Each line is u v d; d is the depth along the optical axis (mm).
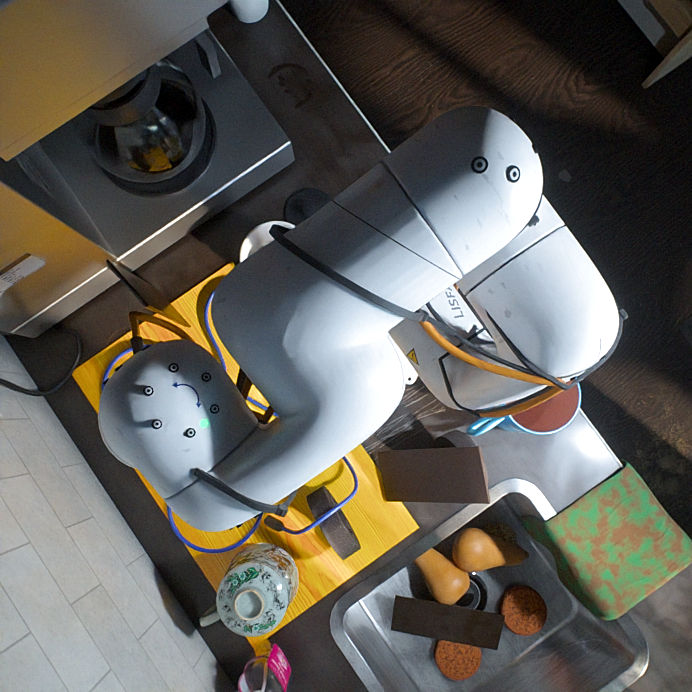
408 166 306
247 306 324
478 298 400
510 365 396
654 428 1732
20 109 466
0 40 403
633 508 824
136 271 866
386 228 305
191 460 345
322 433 333
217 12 899
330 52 1838
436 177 299
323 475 837
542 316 376
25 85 449
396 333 592
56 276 728
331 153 879
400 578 1007
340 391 325
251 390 848
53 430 813
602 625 911
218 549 825
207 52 709
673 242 1779
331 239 314
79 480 790
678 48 1626
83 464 829
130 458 357
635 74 1825
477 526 1013
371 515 832
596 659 870
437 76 1829
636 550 822
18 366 840
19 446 710
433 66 1832
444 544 1011
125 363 354
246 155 801
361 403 330
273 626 724
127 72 514
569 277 373
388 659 943
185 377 344
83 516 741
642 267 1773
